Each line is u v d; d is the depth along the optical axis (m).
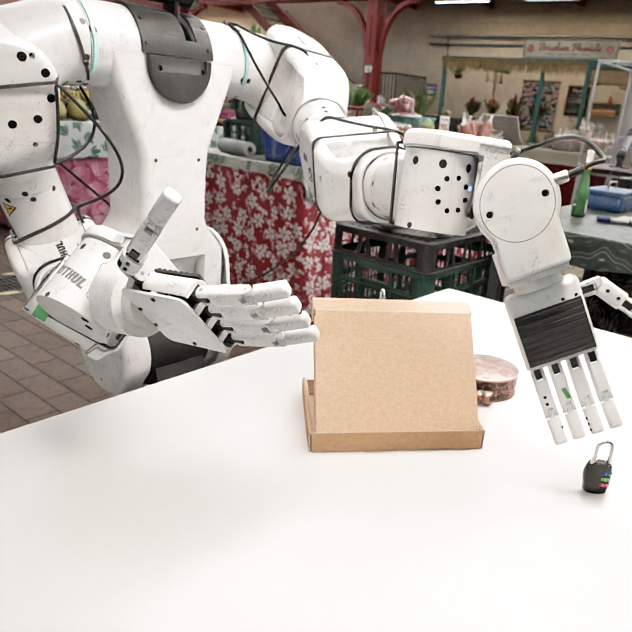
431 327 0.787
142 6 0.806
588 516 0.669
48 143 0.762
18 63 0.680
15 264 0.837
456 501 0.675
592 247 1.840
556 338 0.635
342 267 2.076
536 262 0.578
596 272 2.907
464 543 0.610
